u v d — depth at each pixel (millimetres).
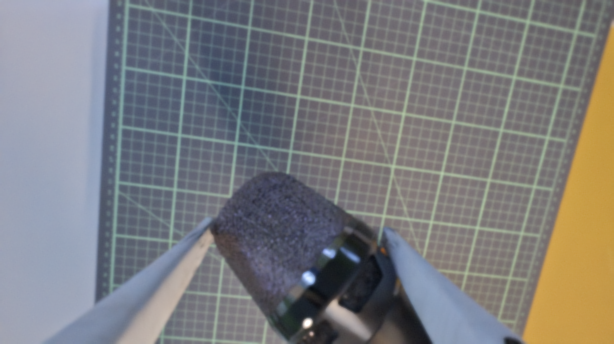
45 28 226
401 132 260
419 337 80
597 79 270
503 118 266
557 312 307
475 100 261
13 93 232
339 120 254
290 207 89
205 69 238
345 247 82
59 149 241
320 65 245
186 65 237
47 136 239
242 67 240
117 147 242
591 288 306
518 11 252
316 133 254
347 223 91
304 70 245
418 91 255
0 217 246
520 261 291
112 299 54
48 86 233
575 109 270
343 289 77
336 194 264
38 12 224
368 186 265
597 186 288
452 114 261
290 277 80
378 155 262
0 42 225
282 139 252
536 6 252
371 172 264
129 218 252
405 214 273
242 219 88
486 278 291
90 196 249
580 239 295
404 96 255
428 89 256
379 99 254
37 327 264
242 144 250
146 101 238
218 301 271
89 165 245
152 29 230
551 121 270
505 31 253
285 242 83
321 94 249
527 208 282
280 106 248
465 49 253
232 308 273
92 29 229
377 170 264
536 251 290
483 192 276
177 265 71
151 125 242
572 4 254
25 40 227
